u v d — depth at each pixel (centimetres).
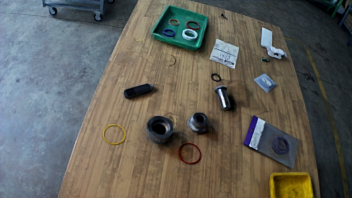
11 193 116.1
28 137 143.3
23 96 162.2
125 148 63.4
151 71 82.7
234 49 99.4
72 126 156.7
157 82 80.1
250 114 78.8
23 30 208.4
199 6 117.5
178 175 61.3
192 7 115.4
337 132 198.8
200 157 65.5
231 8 301.4
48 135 148.2
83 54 200.8
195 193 58.9
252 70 93.3
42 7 237.5
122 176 58.3
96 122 66.6
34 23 217.6
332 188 158.0
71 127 156.0
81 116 163.1
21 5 236.0
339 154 181.8
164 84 80.1
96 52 204.9
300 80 235.4
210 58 92.5
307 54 273.3
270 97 85.7
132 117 70.0
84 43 209.7
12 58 183.1
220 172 63.8
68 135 151.8
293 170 67.5
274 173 62.7
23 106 157.0
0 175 120.7
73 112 163.7
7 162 127.8
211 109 77.1
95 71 191.1
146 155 63.3
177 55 90.2
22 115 152.3
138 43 90.7
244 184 62.5
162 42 93.5
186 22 104.8
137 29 96.1
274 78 93.1
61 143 147.0
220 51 96.6
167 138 63.7
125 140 64.9
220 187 60.9
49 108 161.2
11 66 177.4
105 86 75.1
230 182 62.3
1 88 161.6
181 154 65.4
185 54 91.4
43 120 154.2
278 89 89.5
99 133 64.6
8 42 194.5
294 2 382.9
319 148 182.5
